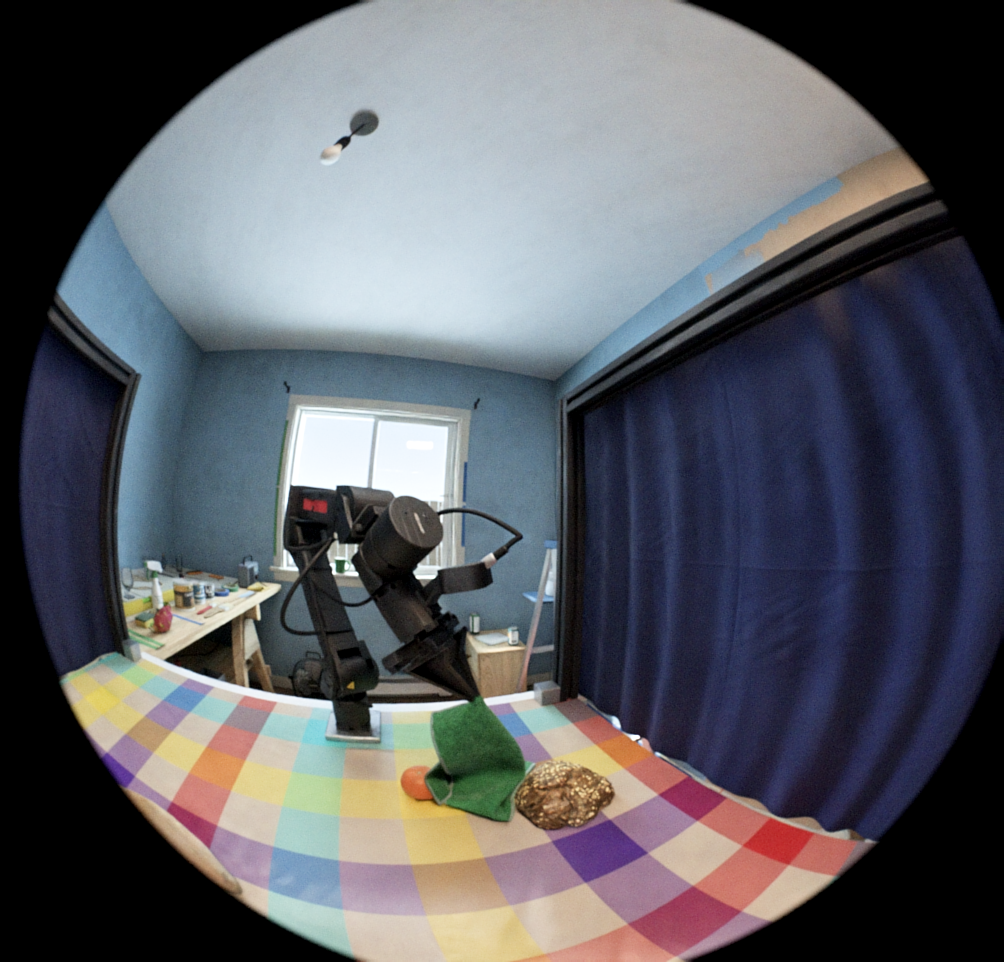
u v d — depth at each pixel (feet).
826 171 0.971
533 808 0.716
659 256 3.650
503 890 0.333
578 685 1.720
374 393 6.549
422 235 3.408
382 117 1.405
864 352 0.492
